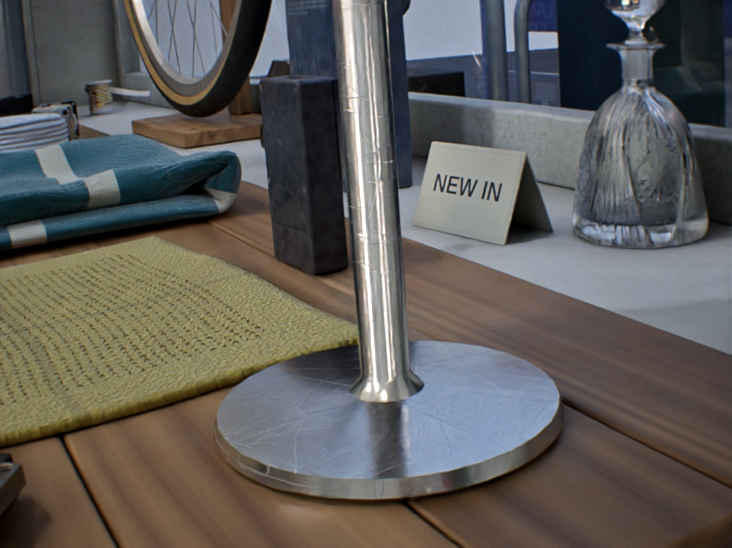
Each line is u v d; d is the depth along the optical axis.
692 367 0.384
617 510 0.281
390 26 0.766
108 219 0.684
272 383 0.374
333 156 0.543
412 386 0.346
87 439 0.357
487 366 0.375
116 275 0.576
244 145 1.137
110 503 0.307
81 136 1.387
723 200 0.608
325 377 0.371
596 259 0.555
